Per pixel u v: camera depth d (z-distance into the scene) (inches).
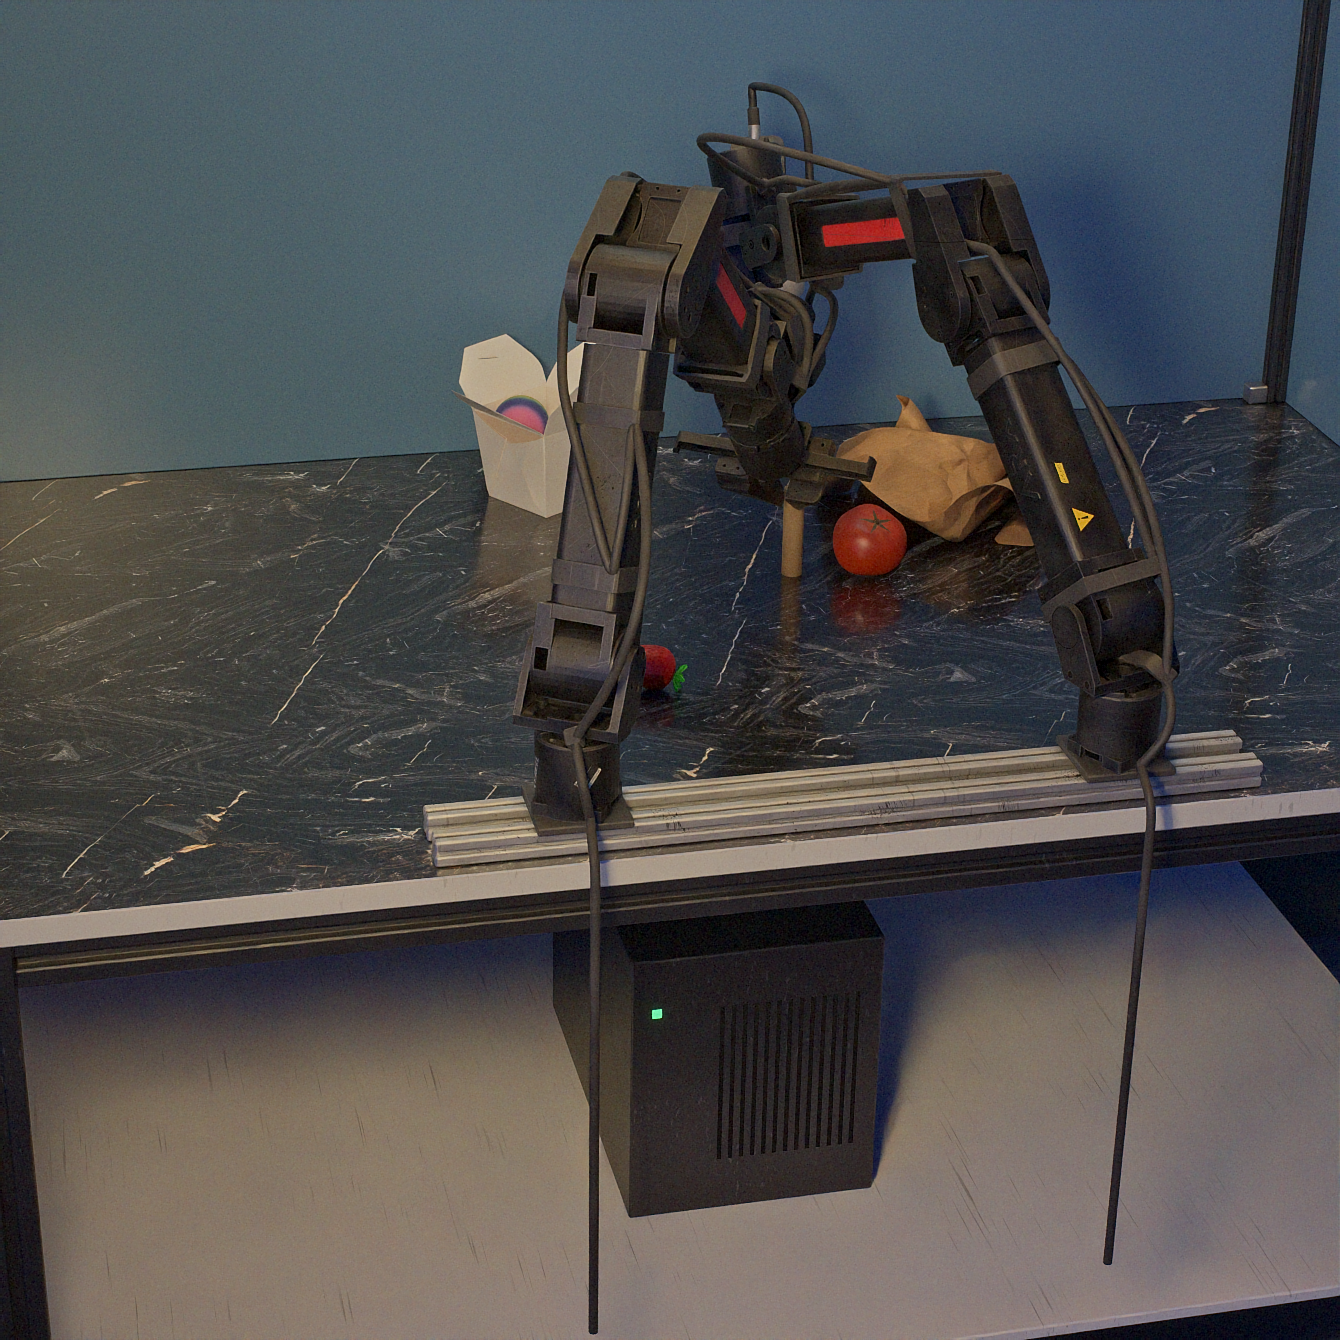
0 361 103.66
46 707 88.93
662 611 96.18
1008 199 86.01
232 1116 104.58
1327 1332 109.56
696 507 104.49
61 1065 107.39
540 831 80.23
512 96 103.81
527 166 105.05
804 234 92.05
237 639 93.63
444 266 105.94
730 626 95.18
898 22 105.93
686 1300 95.40
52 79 99.85
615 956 97.78
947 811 83.28
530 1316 94.52
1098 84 108.76
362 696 89.99
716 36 104.59
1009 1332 94.25
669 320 78.31
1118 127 109.69
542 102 104.16
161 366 105.11
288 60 101.43
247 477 106.41
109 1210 99.35
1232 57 109.54
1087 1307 95.42
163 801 83.53
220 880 79.44
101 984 112.56
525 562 99.71
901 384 112.21
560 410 100.86
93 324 103.87
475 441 109.16
